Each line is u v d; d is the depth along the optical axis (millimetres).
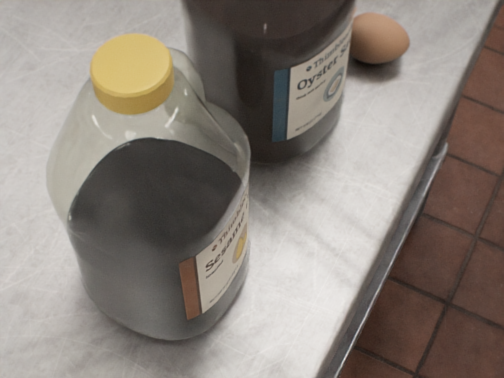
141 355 643
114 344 647
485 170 1768
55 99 745
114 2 791
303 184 700
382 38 714
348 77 744
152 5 787
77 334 651
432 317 1634
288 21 580
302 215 688
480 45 765
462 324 1626
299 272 667
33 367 641
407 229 1431
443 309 1640
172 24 776
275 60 589
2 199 704
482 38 765
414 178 702
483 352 1601
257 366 636
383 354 1607
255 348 642
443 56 752
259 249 676
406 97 734
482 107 1836
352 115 727
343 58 646
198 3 589
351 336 1355
